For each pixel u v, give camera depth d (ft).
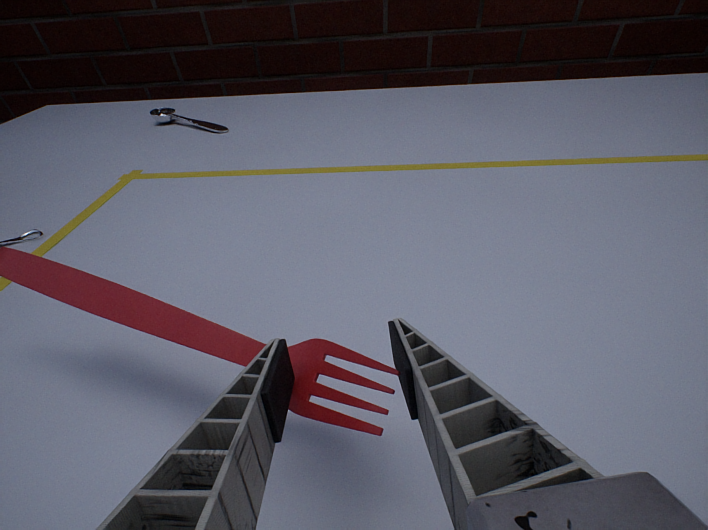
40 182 1.344
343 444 0.535
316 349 0.417
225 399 0.292
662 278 0.761
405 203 1.065
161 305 0.461
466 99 1.822
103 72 2.901
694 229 0.884
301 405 0.389
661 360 0.611
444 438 0.206
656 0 2.402
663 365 0.604
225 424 0.257
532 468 0.211
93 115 2.014
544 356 0.631
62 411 0.605
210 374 0.644
